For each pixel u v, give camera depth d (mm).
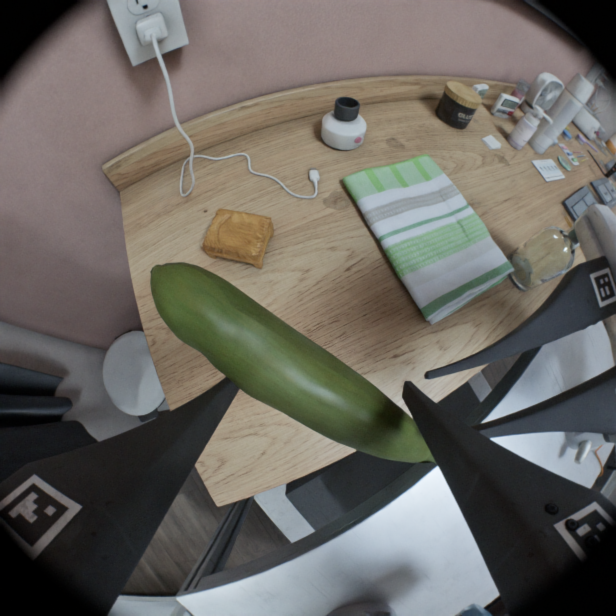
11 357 394
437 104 446
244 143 384
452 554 253
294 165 370
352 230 340
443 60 360
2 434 237
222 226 302
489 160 401
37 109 159
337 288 317
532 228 360
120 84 213
